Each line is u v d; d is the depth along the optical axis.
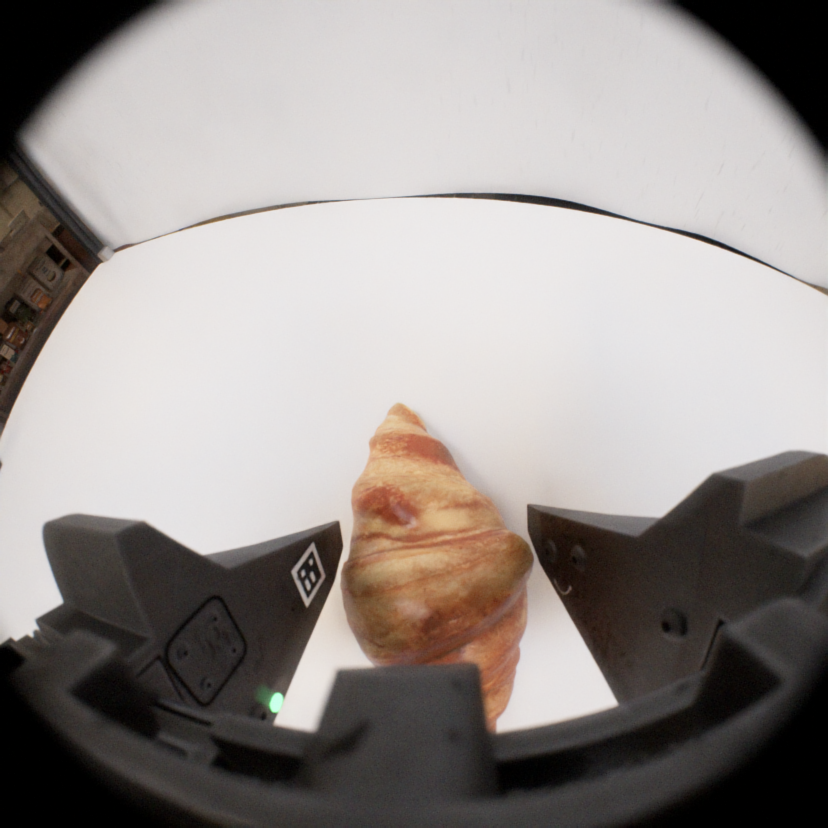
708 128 0.104
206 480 0.148
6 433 0.221
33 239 1.318
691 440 0.120
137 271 0.274
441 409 0.145
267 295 0.199
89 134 0.156
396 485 0.101
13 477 0.184
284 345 0.176
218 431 0.159
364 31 0.111
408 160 0.199
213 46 0.114
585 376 0.142
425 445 0.115
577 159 0.171
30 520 0.157
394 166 0.204
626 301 0.157
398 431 0.118
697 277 0.158
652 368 0.138
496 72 0.130
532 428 0.135
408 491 0.099
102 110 0.138
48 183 0.198
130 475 0.157
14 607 0.123
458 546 0.087
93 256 0.318
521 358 0.150
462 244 0.192
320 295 0.189
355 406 0.152
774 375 0.122
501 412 0.141
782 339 0.130
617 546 0.054
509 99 0.146
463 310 0.167
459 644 0.076
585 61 0.107
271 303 0.195
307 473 0.142
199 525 0.138
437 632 0.073
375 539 0.098
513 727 0.086
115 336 0.226
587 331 0.152
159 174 0.222
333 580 0.092
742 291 0.149
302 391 0.161
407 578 0.080
